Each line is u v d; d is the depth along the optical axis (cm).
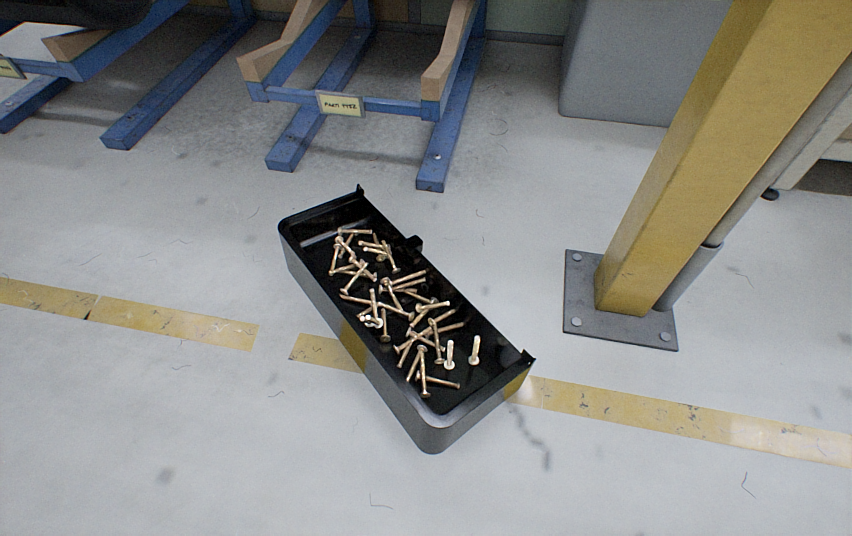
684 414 61.3
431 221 84.4
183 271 77.6
